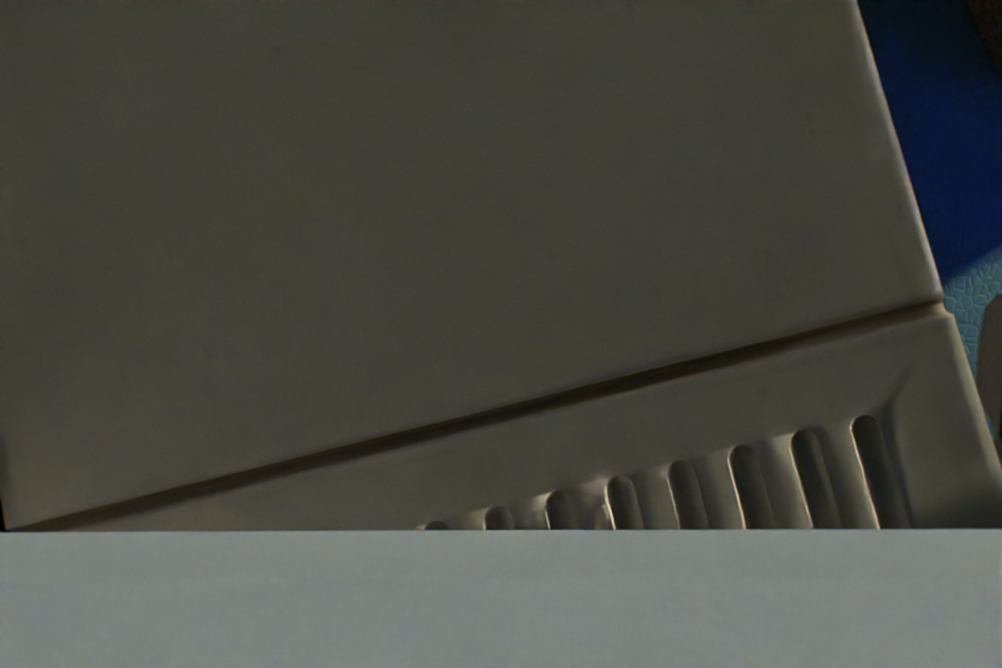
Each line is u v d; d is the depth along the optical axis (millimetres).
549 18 103
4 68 104
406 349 99
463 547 60
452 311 99
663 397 97
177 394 99
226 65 103
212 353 100
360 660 53
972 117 320
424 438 99
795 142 100
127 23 104
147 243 101
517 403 98
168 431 99
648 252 99
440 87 102
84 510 98
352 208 101
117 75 104
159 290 101
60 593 57
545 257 100
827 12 102
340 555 60
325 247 101
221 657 53
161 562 59
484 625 55
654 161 100
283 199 101
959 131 319
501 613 55
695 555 59
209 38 104
